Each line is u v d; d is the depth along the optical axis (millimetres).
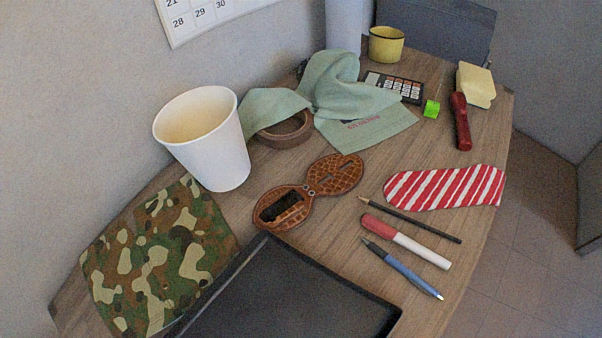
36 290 195
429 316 253
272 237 317
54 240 237
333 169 384
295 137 403
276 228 330
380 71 561
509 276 905
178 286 278
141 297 261
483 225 323
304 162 402
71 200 259
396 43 531
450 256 300
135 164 356
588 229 864
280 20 464
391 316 255
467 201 345
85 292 250
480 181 365
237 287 282
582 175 1146
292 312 263
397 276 289
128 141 326
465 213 337
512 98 515
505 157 399
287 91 446
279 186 371
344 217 343
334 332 247
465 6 677
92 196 296
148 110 334
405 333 243
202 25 326
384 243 318
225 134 286
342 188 365
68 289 245
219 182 345
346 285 282
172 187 375
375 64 582
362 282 288
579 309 684
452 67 588
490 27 545
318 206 355
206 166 304
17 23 80
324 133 435
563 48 864
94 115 253
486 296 867
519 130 1482
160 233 325
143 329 231
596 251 863
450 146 416
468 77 469
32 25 103
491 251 997
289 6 457
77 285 254
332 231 331
